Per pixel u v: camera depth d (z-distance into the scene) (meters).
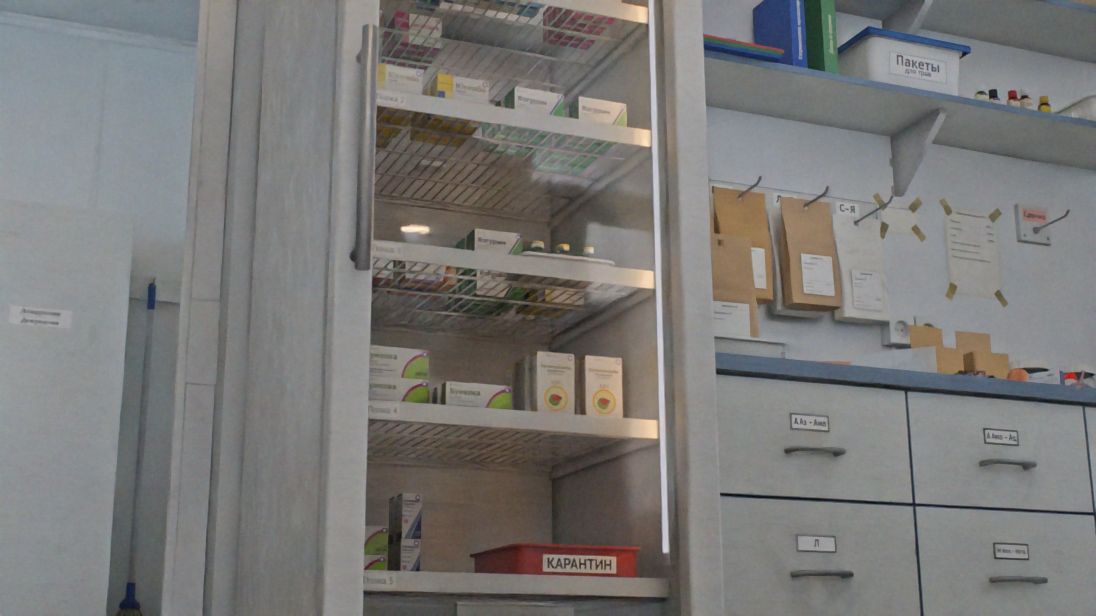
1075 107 3.339
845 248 3.096
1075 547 2.566
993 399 2.577
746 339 2.407
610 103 2.375
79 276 4.651
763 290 2.911
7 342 4.515
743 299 2.496
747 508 2.328
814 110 3.139
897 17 3.308
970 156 3.369
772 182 3.130
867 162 3.246
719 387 2.364
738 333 2.467
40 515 4.427
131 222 4.760
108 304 4.665
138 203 5.245
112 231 4.728
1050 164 3.461
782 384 2.412
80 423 4.540
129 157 5.274
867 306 3.059
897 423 2.483
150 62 5.395
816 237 3.002
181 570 2.529
